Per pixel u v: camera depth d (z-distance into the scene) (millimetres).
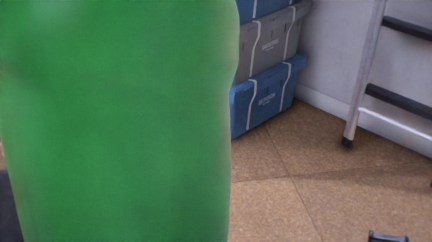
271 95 2176
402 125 1899
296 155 2044
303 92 2343
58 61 148
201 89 183
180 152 186
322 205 1820
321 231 1720
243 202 1824
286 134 2155
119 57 153
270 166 1986
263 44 2017
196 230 210
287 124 2213
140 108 166
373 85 2014
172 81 169
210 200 211
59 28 144
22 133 167
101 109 159
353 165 2001
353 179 1935
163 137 177
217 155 205
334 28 2127
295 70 2198
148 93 165
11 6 143
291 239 1689
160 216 190
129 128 166
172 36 160
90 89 155
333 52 2170
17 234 1669
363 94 1972
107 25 147
